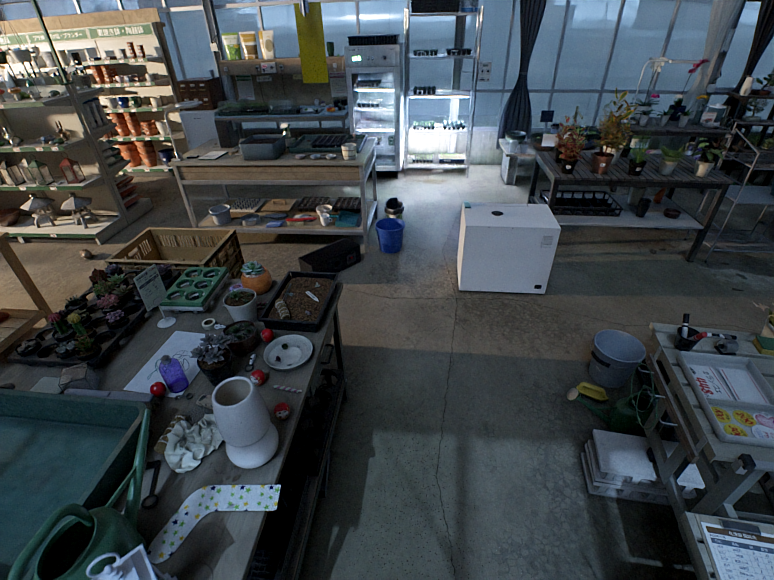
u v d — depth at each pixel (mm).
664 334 1389
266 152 3063
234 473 1011
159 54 4796
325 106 4949
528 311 2720
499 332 2551
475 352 2407
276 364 1327
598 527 1560
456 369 2297
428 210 4161
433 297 2885
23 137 3662
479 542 1533
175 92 5134
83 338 1292
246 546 866
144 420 919
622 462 1578
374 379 2251
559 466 1784
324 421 1699
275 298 1562
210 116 4764
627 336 2161
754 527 1043
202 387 1254
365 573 1456
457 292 2928
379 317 2712
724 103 4466
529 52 4389
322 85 4891
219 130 3371
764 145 4079
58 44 4837
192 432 1087
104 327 1435
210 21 4645
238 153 3247
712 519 1075
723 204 4131
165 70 4900
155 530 896
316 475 1510
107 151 3862
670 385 1492
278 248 3565
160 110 4897
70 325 1422
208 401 1171
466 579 1430
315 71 1479
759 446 1011
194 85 4649
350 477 1772
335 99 4951
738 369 1234
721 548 1012
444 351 2422
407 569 1464
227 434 919
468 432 1948
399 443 1909
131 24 4603
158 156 5603
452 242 3567
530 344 2450
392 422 2009
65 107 3453
